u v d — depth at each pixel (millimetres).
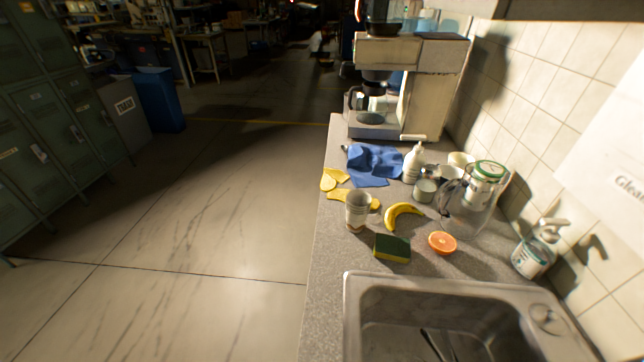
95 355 1269
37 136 1745
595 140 416
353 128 1175
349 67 5965
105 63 2729
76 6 11816
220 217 2037
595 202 410
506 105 834
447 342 649
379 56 977
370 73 1056
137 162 2684
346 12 8222
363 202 737
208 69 4812
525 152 737
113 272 1641
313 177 2472
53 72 1817
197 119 3571
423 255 688
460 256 686
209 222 1994
